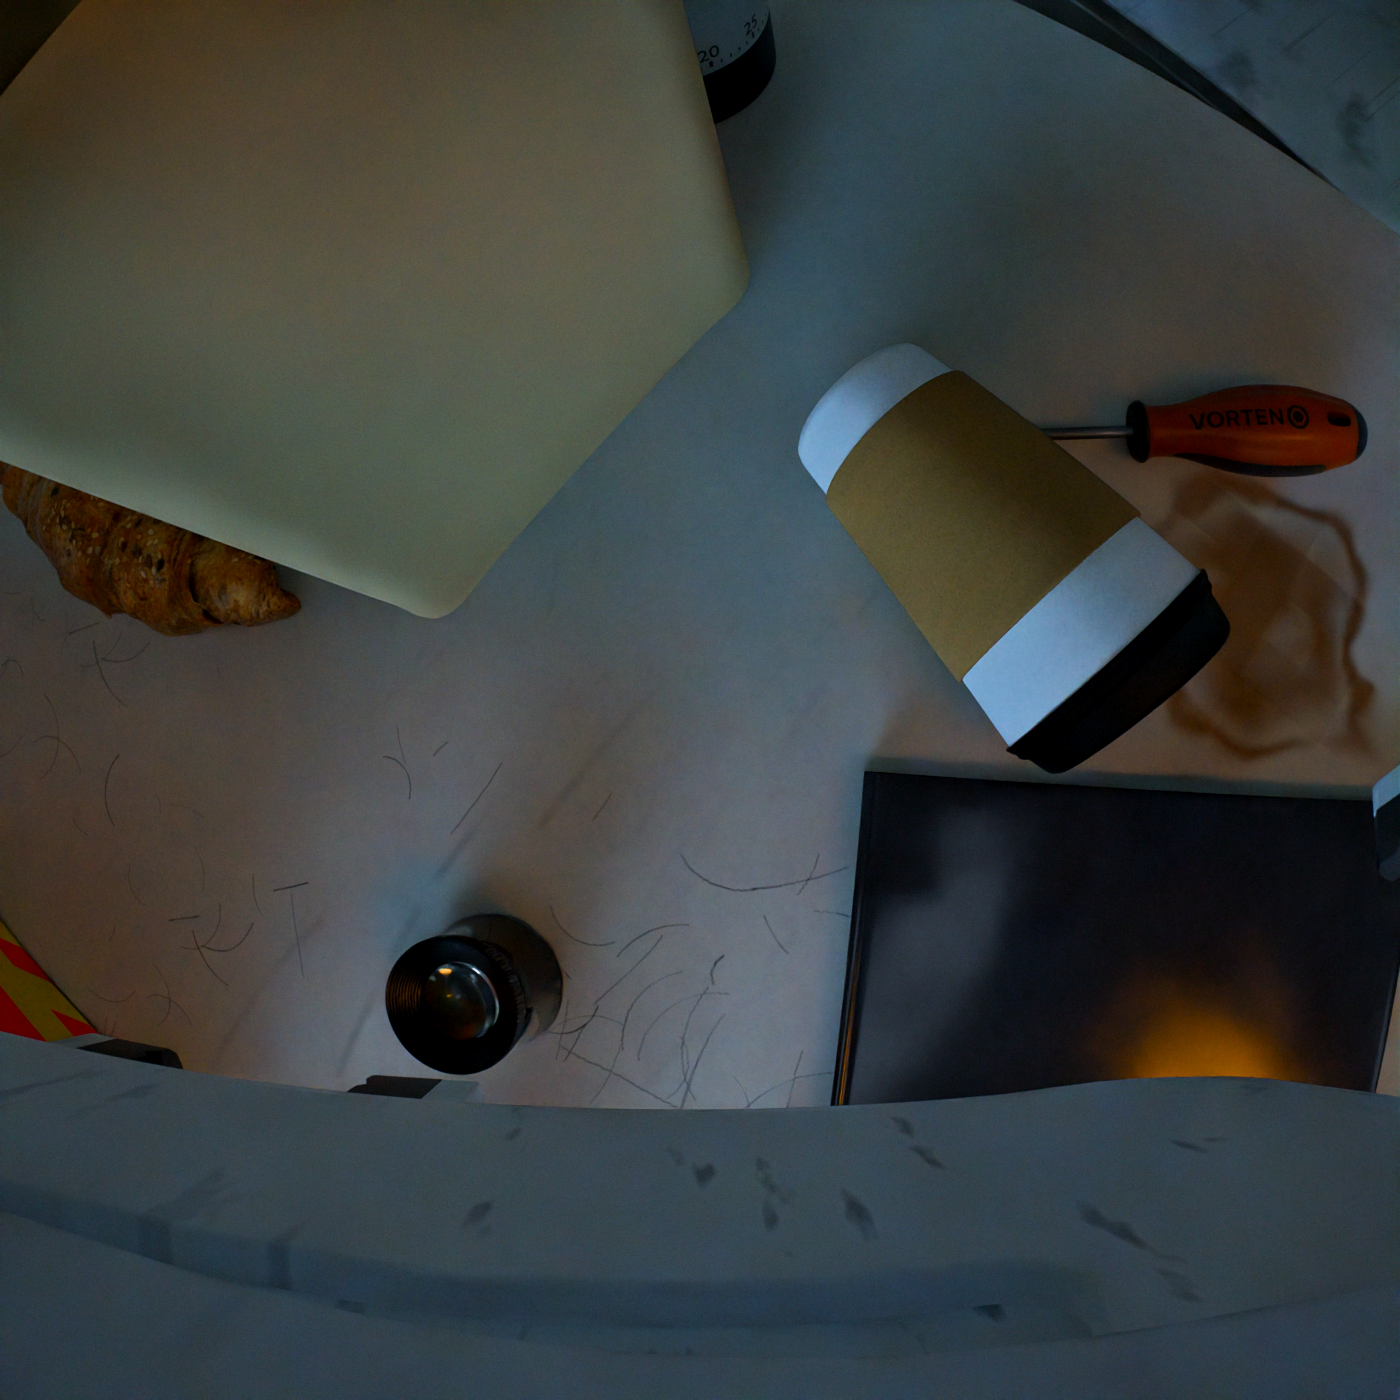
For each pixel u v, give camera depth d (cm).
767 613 27.4
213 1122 5.6
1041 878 24.6
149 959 29.8
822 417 23.0
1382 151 36.1
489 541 27.3
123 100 8.9
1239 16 37.8
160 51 8.8
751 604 27.5
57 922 30.7
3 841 31.4
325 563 21.1
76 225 9.8
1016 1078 24.3
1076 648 20.0
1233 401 23.5
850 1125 6.5
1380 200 36.0
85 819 30.7
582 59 15.0
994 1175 5.1
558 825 27.9
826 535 27.3
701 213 22.4
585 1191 5.1
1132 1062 23.8
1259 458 23.6
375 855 28.7
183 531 27.2
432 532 24.4
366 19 10.9
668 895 27.2
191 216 11.4
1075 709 20.2
